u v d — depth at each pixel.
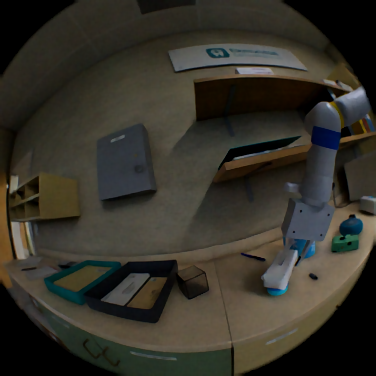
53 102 1.073
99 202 0.726
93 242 0.692
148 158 0.660
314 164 0.181
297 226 0.205
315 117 0.157
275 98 0.544
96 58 1.008
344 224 0.246
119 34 0.816
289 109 0.649
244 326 0.154
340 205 0.466
